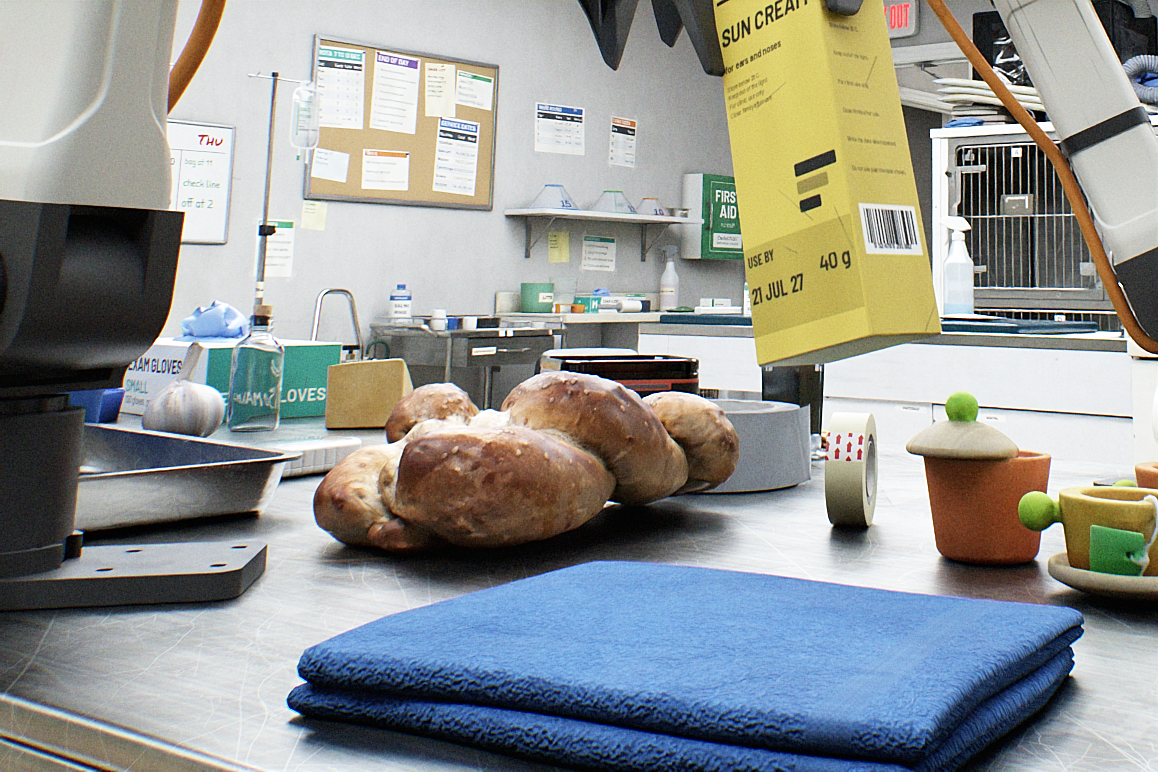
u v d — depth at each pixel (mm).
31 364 557
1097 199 904
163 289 594
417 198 5644
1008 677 401
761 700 354
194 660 469
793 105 407
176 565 570
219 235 4964
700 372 4042
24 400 568
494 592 470
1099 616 539
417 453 636
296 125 4888
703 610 440
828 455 718
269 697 426
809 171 400
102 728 403
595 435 697
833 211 392
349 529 655
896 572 615
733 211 7025
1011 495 631
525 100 6158
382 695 398
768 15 419
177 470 710
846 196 389
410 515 629
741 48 426
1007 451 630
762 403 925
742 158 420
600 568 509
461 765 366
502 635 411
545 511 638
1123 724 406
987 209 5599
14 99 566
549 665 384
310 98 4935
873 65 413
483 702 382
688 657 389
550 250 6207
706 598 459
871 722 342
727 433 762
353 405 1214
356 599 557
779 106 411
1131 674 459
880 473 945
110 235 584
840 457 717
